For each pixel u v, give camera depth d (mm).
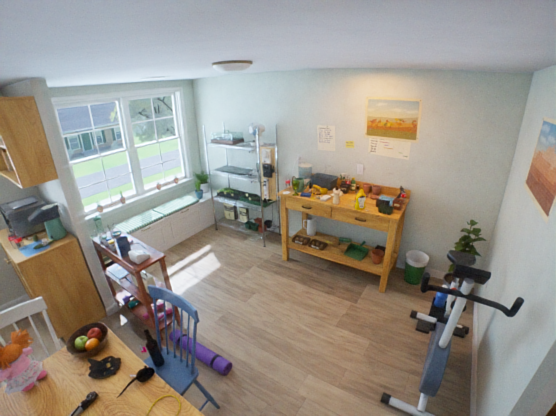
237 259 3378
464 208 2543
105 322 2357
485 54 1222
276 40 1100
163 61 1525
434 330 1858
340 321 2429
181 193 4186
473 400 1592
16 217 2003
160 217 3407
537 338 1033
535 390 1004
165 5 544
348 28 864
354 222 2656
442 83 2285
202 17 672
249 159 3821
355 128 2885
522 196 1709
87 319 2265
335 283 2929
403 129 2619
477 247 2584
